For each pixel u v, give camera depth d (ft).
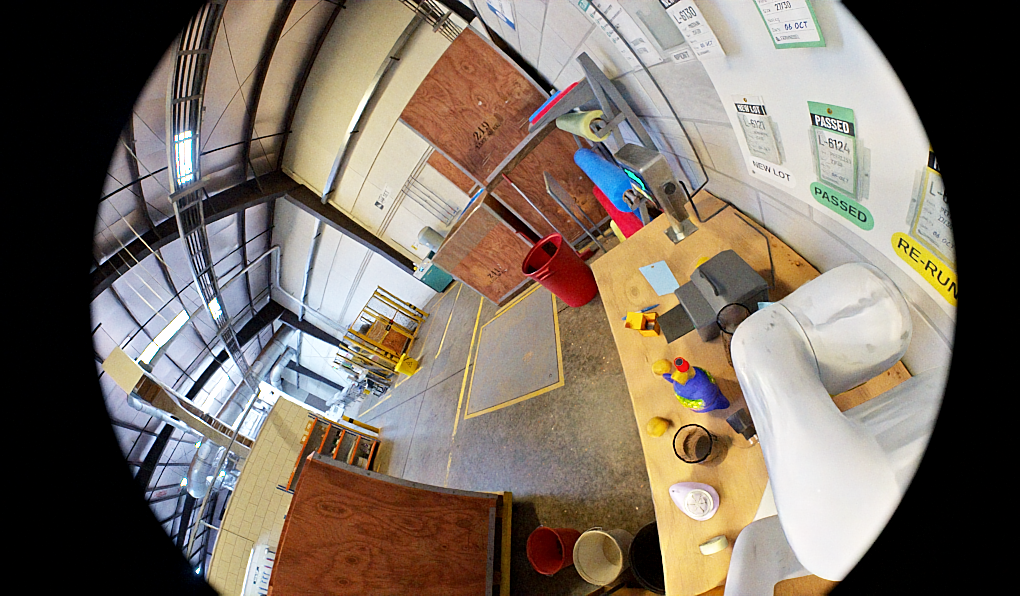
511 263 10.559
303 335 39.650
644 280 2.679
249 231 18.833
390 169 19.270
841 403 0.713
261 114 11.068
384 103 15.202
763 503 0.763
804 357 0.253
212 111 6.694
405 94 14.898
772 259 1.557
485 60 5.392
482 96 6.165
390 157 18.497
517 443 6.293
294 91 12.508
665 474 1.372
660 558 2.234
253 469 8.262
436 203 21.456
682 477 1.270
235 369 28.587
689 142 2.086
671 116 2.082
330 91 13.697
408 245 25.090
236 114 8.821
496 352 10.226
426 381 14.717
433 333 19.946
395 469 10.823
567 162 7.615
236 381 30.370
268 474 8.852
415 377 17.023
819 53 0.299
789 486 0.165
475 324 13.850
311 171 18.538
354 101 14.702
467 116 6.595
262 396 33.532
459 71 5.597
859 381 0.189
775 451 0.217
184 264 10.764
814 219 1.027
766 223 1.737
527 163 7.688
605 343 6.212
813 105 0.504
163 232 6.899
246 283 23.261
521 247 9.970
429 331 21.451
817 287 0.286
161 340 9.697
